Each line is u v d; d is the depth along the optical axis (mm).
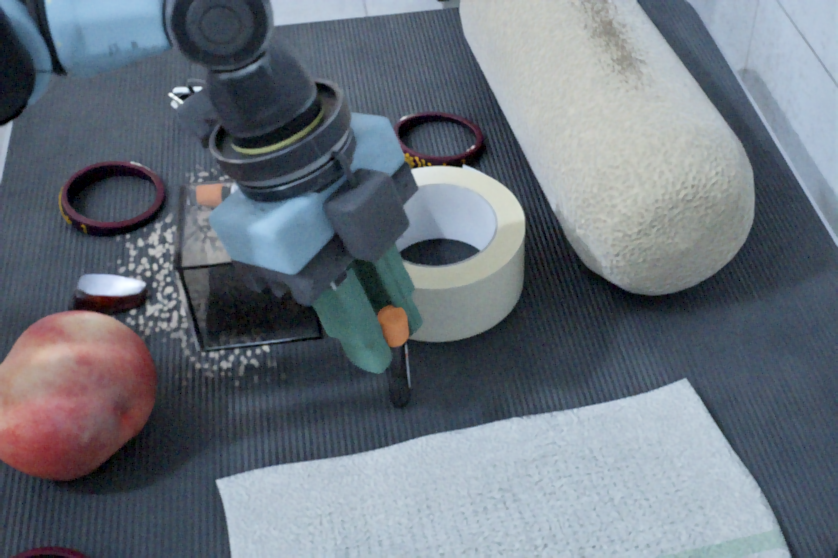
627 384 668
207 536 586
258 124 497
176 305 706
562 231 761
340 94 524
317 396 656
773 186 806
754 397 663
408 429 640
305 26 944
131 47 463
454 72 900
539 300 717
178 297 711
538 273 735
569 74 700
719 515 597
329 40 930
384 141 553
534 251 750
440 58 914
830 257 753
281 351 680
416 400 655
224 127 508
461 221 742
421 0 2130
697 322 706
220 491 601
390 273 591
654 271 670
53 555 563
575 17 732
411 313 610
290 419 643
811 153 1003
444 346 687
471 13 817
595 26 719
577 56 706
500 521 588
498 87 775
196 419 641
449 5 2086
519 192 794
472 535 577
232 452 625
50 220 761
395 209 537
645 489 609
